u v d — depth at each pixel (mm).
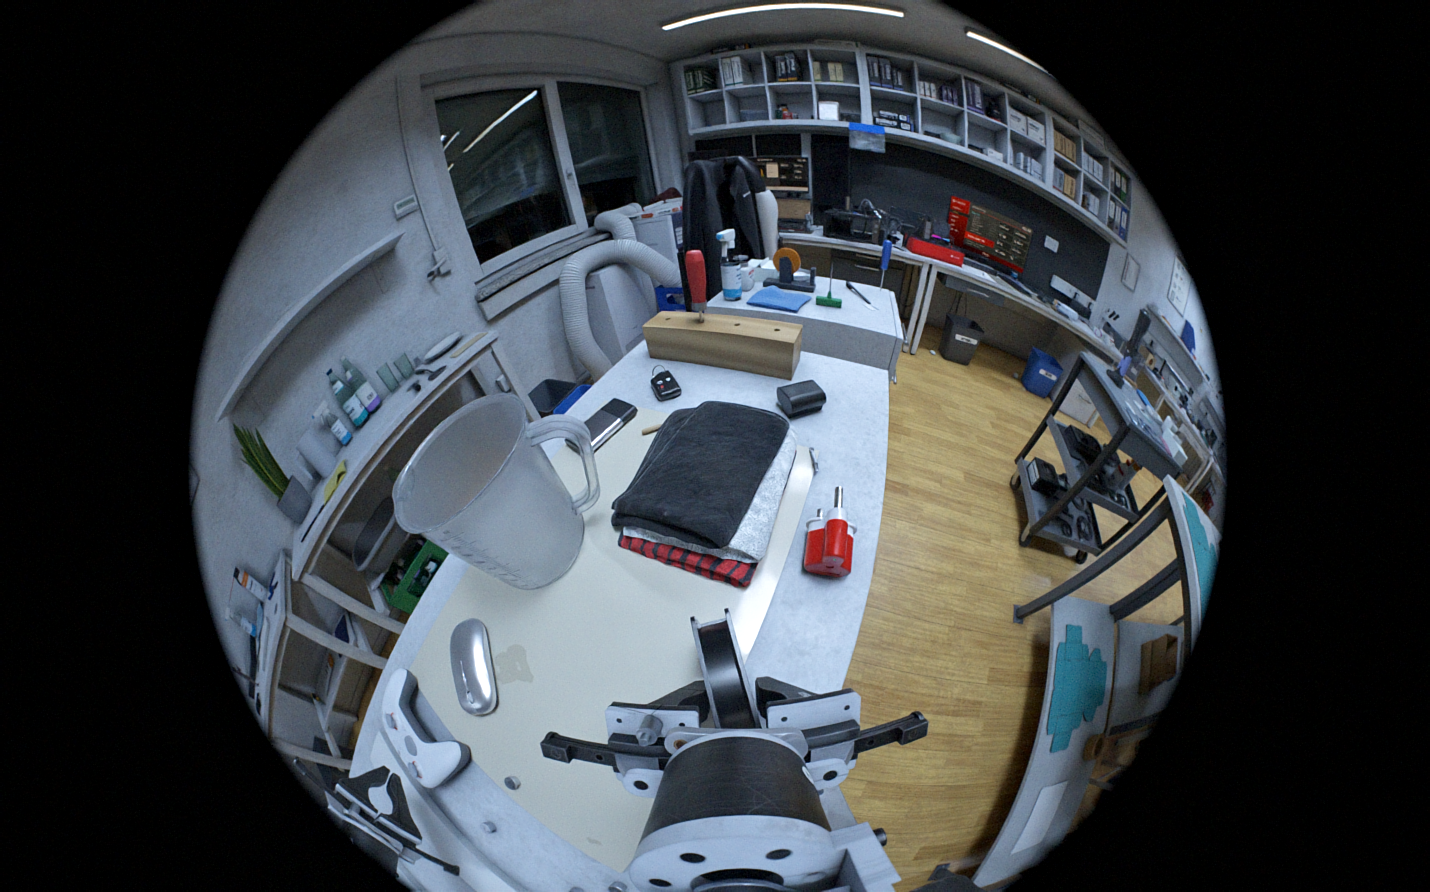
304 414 447
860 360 738
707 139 1693
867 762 562
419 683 200
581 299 1445
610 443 422
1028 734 378
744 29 551
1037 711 422
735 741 76
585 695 216
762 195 1253
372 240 477
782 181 1750
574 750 91
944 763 468
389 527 750
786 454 338
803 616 253
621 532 317
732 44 780
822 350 771
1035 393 1494
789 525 312
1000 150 636
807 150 1512
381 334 713
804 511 324
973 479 1156
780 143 1558
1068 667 369
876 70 595
